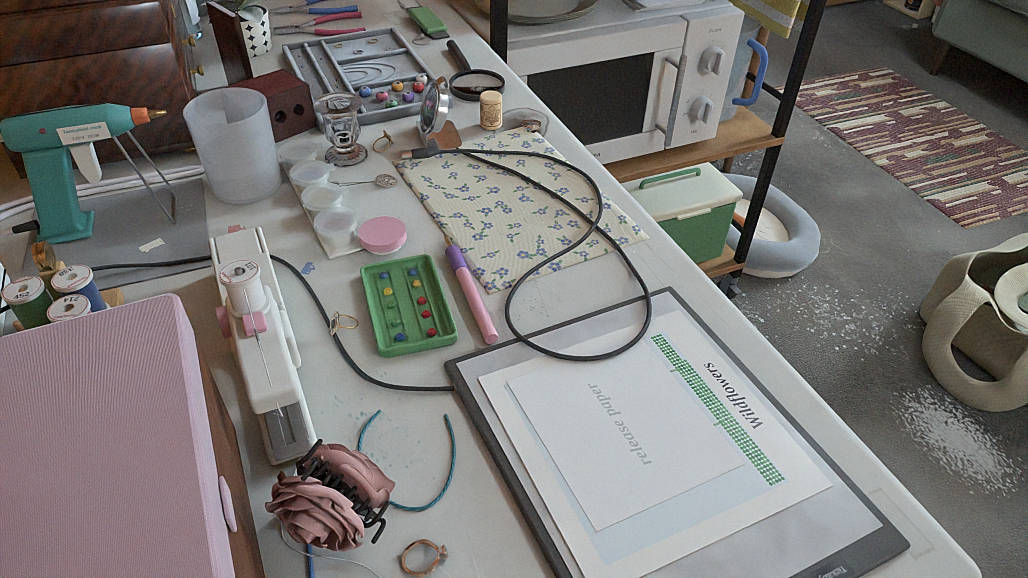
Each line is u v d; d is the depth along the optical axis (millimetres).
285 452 435
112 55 624
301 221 634
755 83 1284
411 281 573
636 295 569
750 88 1855
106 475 297
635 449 450
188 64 768
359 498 389
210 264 586
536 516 417
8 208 642
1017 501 1261
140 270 579
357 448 457
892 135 2211
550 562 397
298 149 694
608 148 1213
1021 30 2189
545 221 639
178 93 667
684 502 423
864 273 1722
